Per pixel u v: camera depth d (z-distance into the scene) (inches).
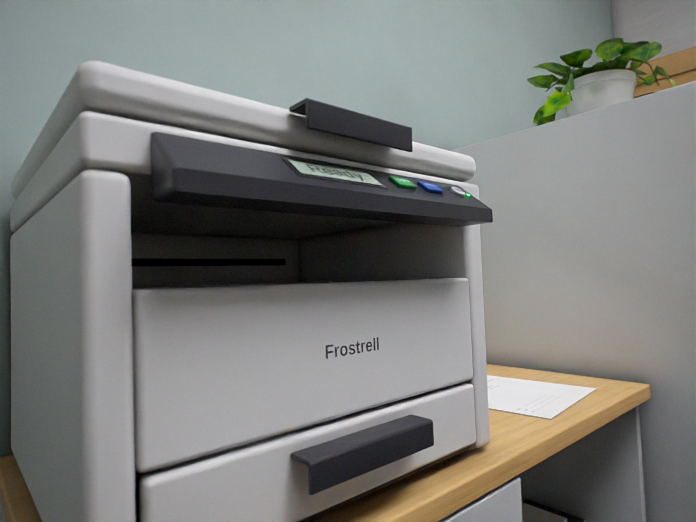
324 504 14.68
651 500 32.88
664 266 32.32
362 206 14.43
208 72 30.94
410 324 17.91
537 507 35.20
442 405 18.77
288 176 13.02
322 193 13.42
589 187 36.09
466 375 20.07
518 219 40.56
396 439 15.50
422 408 17.97
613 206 34.79
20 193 21.22
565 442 23.57
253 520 13.05
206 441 12.38
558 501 36.46
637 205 33.58
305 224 23.35
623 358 34.26
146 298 11.58
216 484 12.41
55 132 13.66
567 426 24.00
